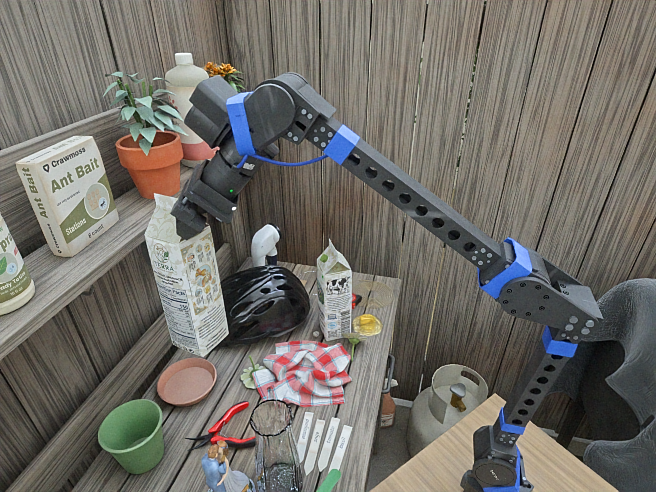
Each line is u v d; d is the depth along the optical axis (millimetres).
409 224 1414
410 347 1705
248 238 1590
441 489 856
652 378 904
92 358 873
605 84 1064
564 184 1219
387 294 1225
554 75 1083
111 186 779
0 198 576
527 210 1288
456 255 1429
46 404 774
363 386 946
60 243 591
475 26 1070
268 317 1015
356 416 880
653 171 1141
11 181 589
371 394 927
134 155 706
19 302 504
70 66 731
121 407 787
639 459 892
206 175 558
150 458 762
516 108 1145
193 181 559
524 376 658
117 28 823
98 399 818
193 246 601
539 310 535
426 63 1144
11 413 706
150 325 1058
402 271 1521
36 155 553
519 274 524
